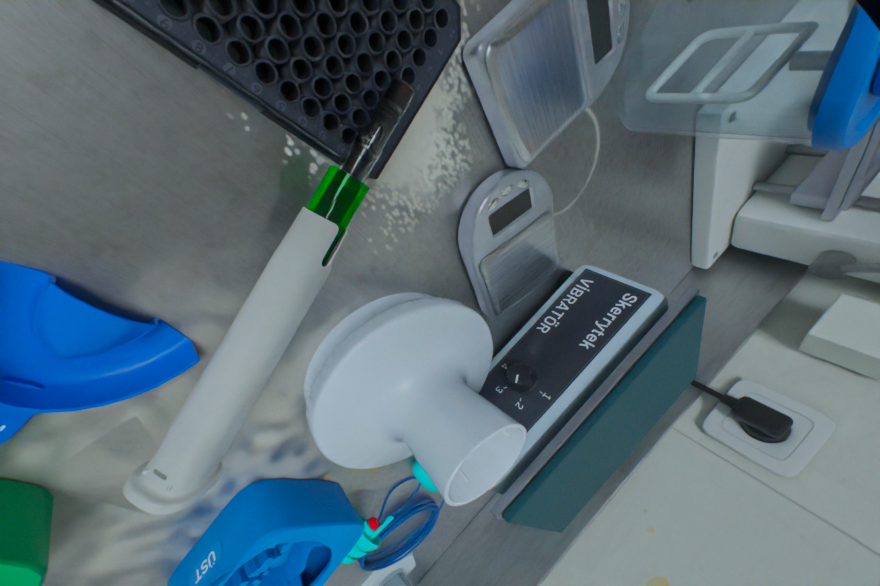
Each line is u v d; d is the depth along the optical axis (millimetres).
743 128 344
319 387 188
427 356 207
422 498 377
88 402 143
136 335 145
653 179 339
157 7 107
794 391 412
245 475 226
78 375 149
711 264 485
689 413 447
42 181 119
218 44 118
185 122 132
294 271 149
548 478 235
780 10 325
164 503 158
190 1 117
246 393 162
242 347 153
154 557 216
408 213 204
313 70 144
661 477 429
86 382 150
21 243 123
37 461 157
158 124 128
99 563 197
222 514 225
